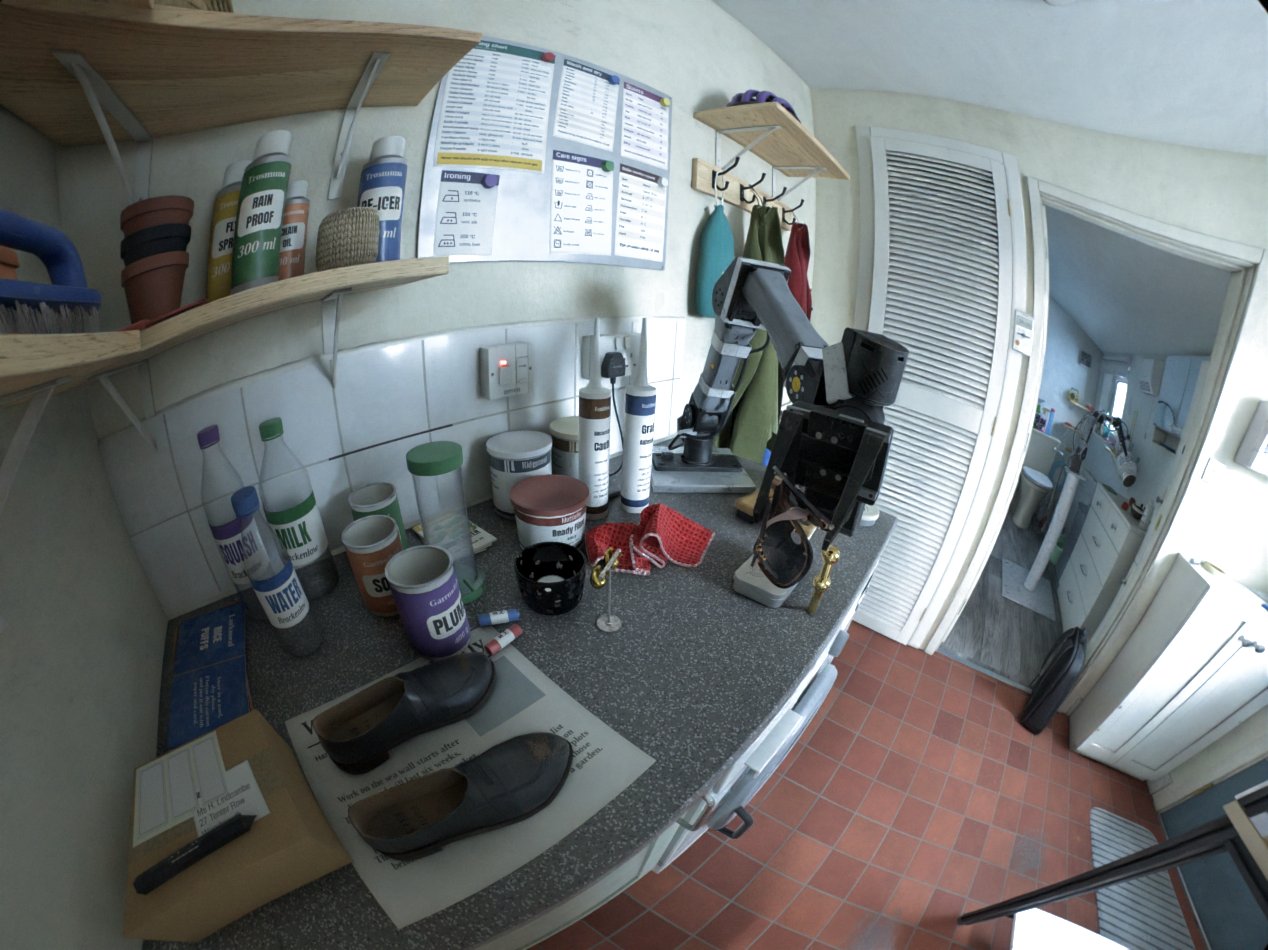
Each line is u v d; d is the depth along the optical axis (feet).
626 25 1.619
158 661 0.711
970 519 4.031
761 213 2.968
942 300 3.576
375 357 1.709
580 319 2.540
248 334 1.170
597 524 2.290
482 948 0.797
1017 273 2.674
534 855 0.726
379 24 0.470
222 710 0.737
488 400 2.274
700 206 2.926
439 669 1.180
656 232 2.684
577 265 2.380
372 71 0.698
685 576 1.909
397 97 1.053
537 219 2.034
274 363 1.330
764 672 1.381
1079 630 2.749
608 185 2.248
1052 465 7.956
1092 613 3.229
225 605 1.251
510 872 0.661
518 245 2.026
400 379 1.849
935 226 3.256
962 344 3.548
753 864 2.449
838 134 3.598
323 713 0.833
